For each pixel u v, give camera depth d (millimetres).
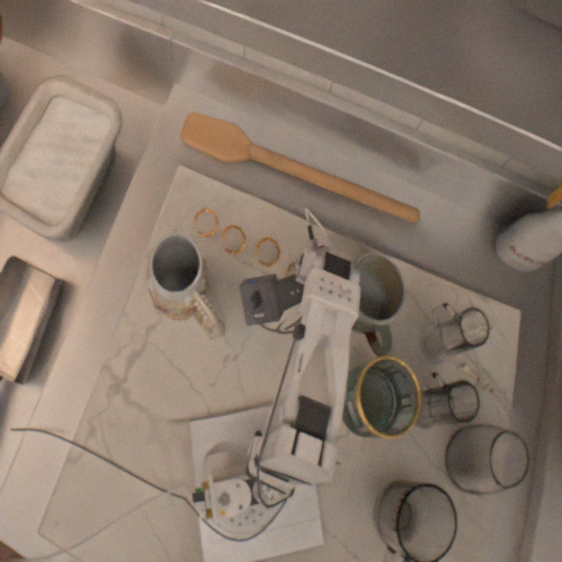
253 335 659
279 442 368
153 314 674
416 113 314
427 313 664
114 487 572
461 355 634
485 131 295
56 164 816
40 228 743
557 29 317
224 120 850
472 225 752
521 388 631
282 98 775
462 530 528
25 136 841
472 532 525
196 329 664
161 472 581
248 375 635
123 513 558
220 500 498
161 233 728
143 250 747
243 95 818
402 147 728
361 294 675
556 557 493
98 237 849
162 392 627
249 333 660
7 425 707
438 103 297
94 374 664
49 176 807
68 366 669
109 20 829
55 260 830
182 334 661
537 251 650
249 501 491
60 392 653
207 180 767
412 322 659
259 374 635
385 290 663
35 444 620
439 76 299
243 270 701
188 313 607
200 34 785
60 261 830
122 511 559
